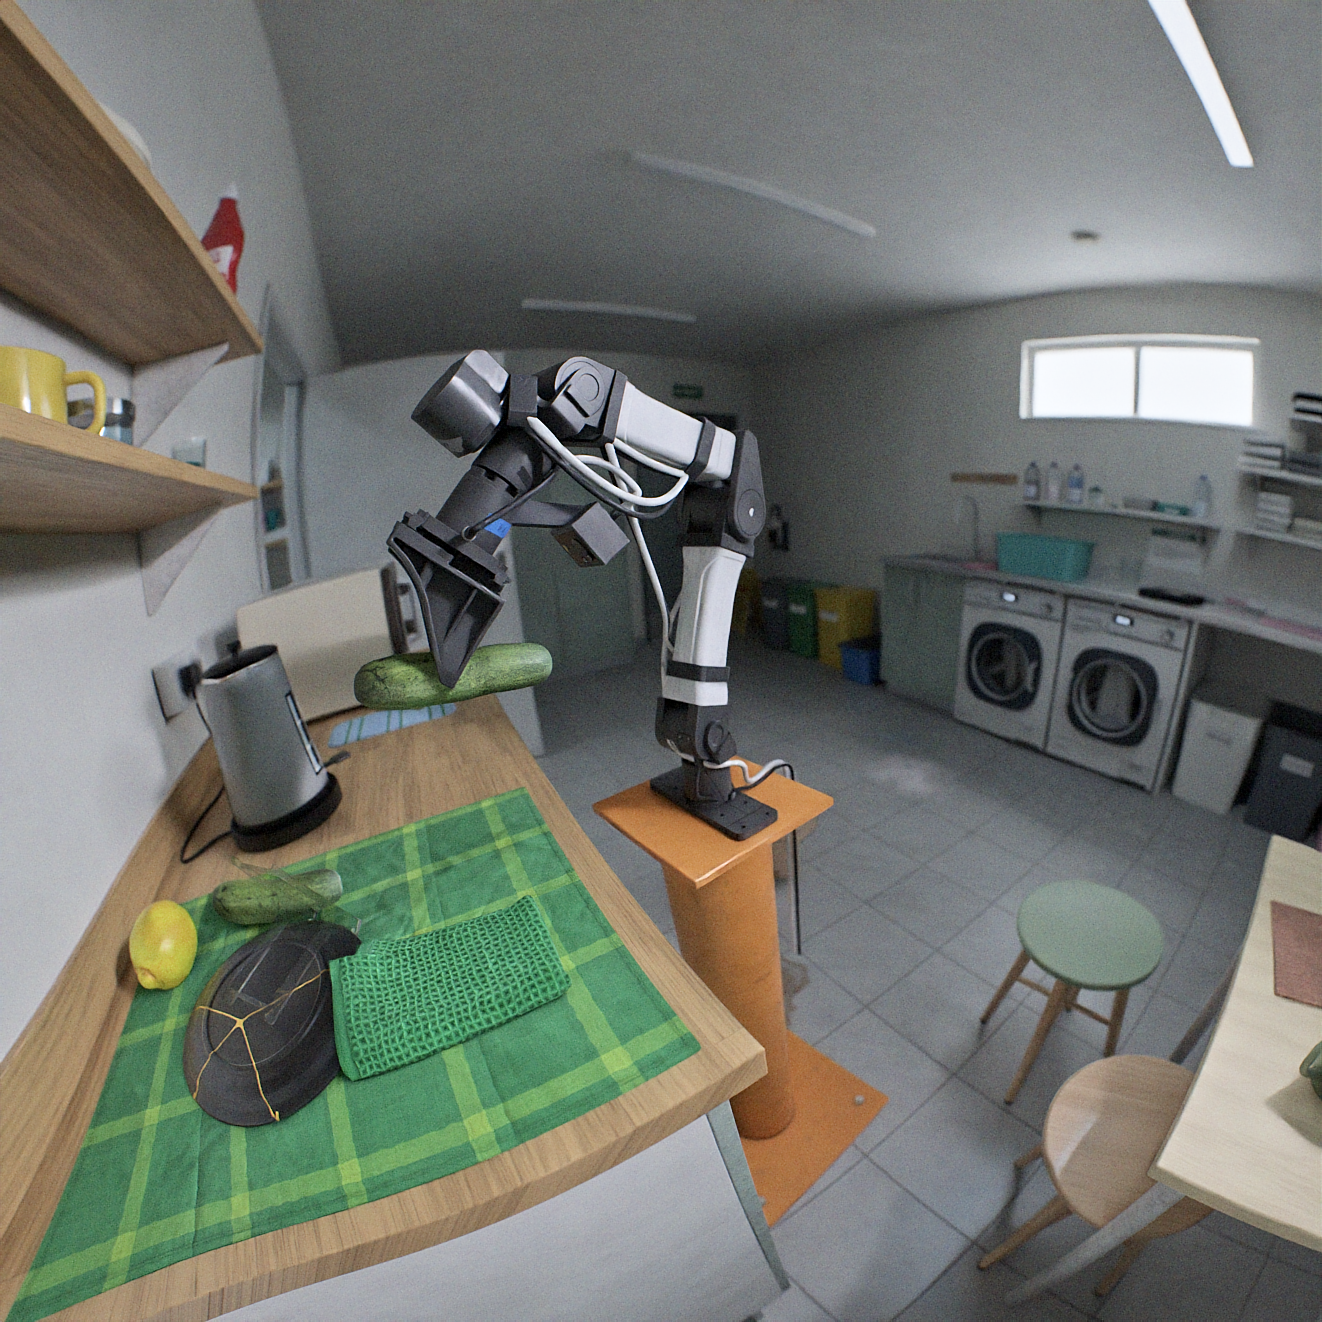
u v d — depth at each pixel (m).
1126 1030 1.202
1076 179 1.250
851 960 1.484
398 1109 0.210
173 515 0.319
